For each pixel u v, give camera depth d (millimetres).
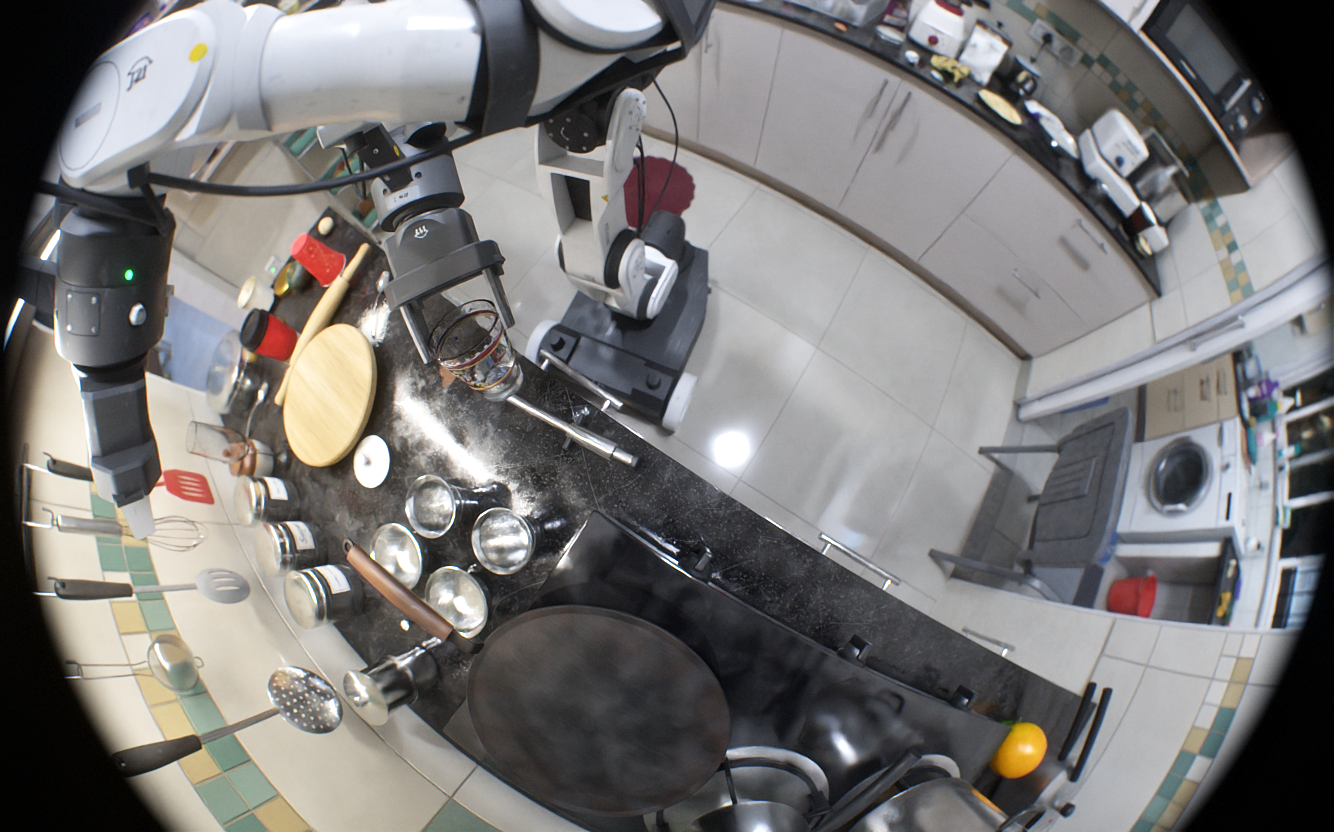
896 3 686
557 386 508
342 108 103
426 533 380
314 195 1227
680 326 1272
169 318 1662
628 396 1198
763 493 1299
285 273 566
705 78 1217
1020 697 360
